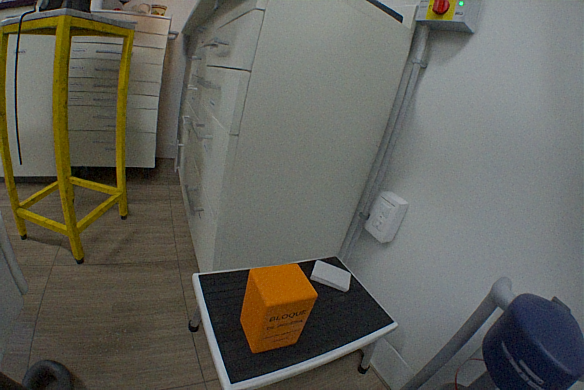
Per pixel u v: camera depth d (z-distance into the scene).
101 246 0.774
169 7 1.205
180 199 1.214
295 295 0.363
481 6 0.367
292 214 0.618
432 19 0.431
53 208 0.846
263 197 0.555
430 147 0.525
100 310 0.564
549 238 0.303
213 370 0.531
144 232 0.918
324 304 0.544
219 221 0.535
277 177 0.547
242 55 0.405
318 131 0.536
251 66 0.410
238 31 0.435
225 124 0.481
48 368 0.341
